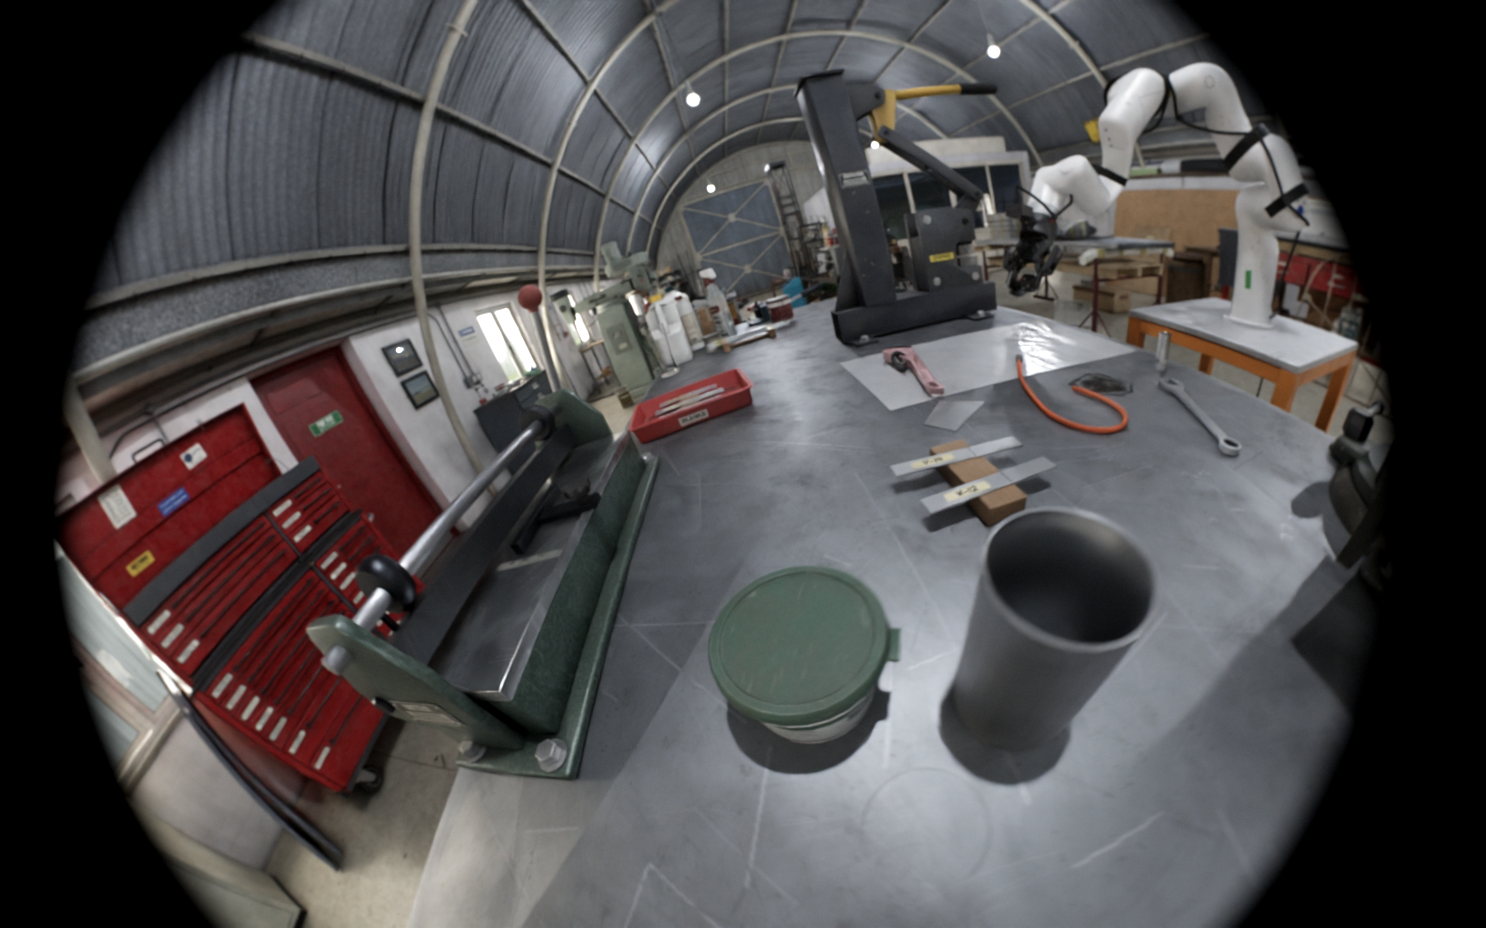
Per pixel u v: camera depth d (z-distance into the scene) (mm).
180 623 491
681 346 1294
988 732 163
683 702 268
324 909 525
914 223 774
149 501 549
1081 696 114
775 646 205
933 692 212
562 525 387
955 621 247
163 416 728
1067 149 3863
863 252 761
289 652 856
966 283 793
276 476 1210
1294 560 117
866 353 811
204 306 734
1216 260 1852
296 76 583
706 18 3023
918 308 841
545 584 306
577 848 185
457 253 2670
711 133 7587
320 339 1755
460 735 246
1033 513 155
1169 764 104
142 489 518
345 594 1177
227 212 672
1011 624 119
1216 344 377
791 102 6898
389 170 1564
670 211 11106
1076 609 159
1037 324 680
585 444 602
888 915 117
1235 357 342
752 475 516
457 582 302
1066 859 101
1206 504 203
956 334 760
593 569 387
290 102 654
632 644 333
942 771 169
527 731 263
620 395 4445
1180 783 93
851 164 646
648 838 185
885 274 787
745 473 527
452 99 1669
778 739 223
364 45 783
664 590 382
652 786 216
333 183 1205
